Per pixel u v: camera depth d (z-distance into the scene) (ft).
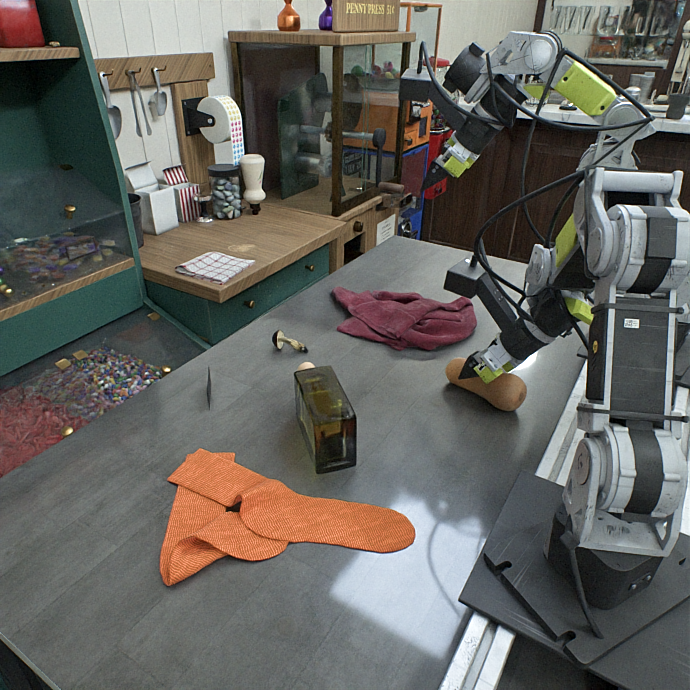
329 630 1.736
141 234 4.638
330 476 2.319
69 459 2.388
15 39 3.360
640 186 1.669
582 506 1.557
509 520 1.935
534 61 2.462
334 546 2.012
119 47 4.477
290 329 3.405
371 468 2.363
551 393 2.854
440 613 1.791
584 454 1.562
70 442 2.483
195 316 4.299
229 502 2.167
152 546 2.003
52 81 3.809
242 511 2.104
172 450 2.445
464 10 10.289
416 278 4.095
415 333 3.203
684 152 8.213
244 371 2.996
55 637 1.706
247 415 2.666
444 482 2.297
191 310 4.291
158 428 2.574
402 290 3.912
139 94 4.621
